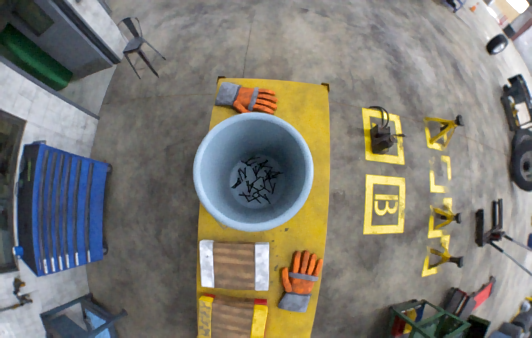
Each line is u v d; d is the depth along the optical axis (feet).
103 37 4.673
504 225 4.777
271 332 2.031
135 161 5.575
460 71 6.131
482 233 4.399
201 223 2.259
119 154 5.627
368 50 6.098
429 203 5.205
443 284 4.686
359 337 4.587
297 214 2.258
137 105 5.878
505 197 5.015
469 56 6.433
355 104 5.727
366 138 5.553
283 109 2.447
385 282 4.881
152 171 5.515
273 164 2.340
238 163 2.341
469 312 3.180
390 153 5.478
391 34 6.309
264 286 2.014
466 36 6.864
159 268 5.081
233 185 2.273
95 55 5.135
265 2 6.564
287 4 6.528
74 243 3.368
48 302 2.585
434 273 4.802
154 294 4.943
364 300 4.821
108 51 5.332
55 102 3.475
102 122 5.845
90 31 3.882
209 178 1.653
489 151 5.430
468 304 3.267
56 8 1.940
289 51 6.058
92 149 5.695
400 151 5.480
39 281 2.531
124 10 7.078
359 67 5.956
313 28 6.256
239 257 2.070
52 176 2.734
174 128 5.698
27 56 2.824
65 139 4.255
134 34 4.436
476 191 5.177
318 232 2.222
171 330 4.736
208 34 6.279
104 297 4.858
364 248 5.082
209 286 2.019
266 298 2.112
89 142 5.519
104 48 5.077
